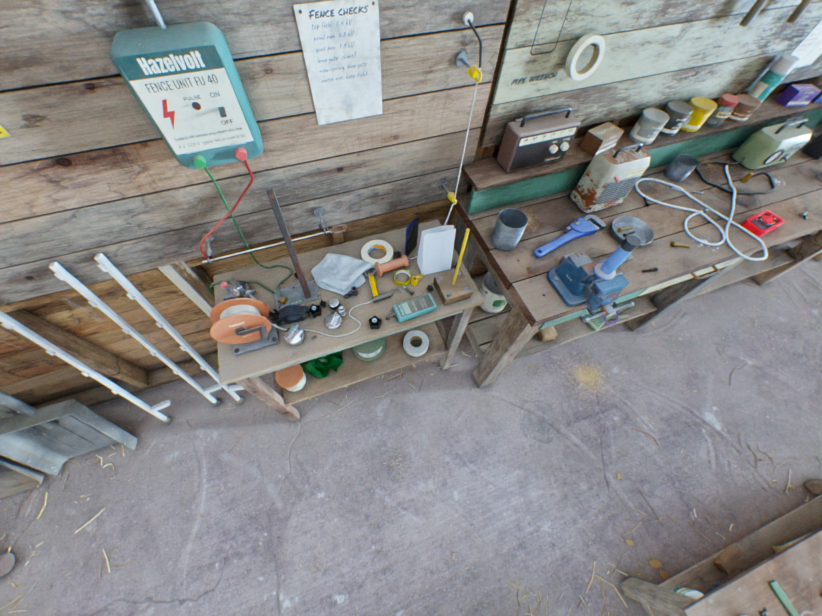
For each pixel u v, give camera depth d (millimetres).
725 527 1487
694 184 1385
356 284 1234
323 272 1244
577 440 1677
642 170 1170
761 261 1998
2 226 847
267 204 1062
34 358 1429
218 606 1327
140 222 965
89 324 1372
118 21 621
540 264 1146
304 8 694
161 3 620
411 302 1159
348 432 1685
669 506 1528
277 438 1666
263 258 1399
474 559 1416
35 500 1513
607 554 1430
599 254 1174
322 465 1603
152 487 1546
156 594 1344
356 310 1177
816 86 1555
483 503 1526
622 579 1386
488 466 1609
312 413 1733
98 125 741
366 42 783
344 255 1287
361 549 1430
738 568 1312
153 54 612
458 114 1028
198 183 935
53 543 1429
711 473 1603
